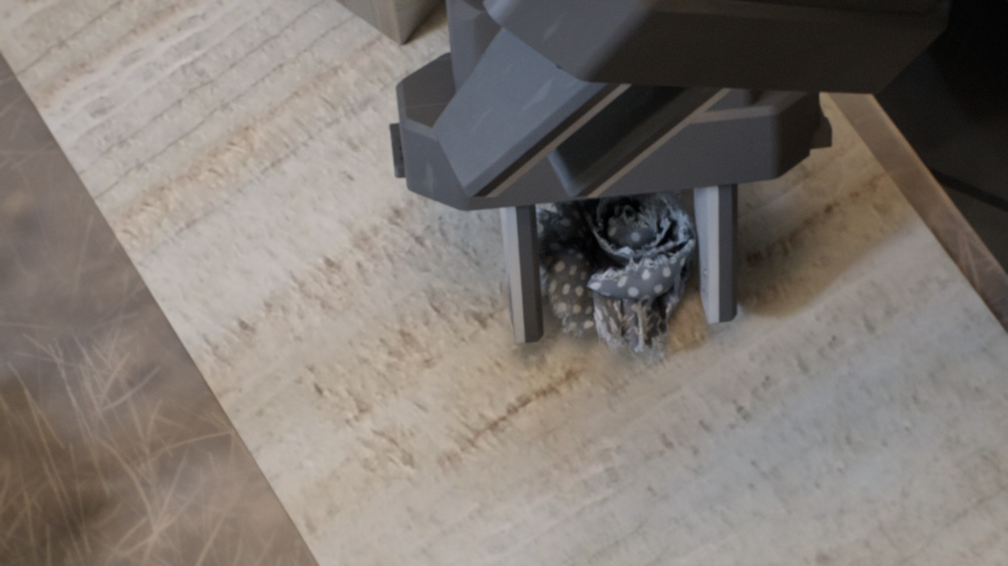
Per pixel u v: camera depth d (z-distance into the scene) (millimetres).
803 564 781
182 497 797
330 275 818
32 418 807
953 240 817
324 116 837
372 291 816
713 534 785
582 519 788
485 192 563
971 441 792
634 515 788
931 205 822
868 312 808
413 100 748
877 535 783
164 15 851
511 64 550
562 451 796
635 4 488
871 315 808
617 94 539
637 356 805
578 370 804
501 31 552
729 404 799
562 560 784
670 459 794
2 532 795
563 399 801
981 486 788
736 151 737
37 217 830
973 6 1648
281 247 822
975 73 1632
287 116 837
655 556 783
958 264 814
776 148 739
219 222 825
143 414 806
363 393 804
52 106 841
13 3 855
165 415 806
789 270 814
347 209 826
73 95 842
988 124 1619
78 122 839
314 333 811
